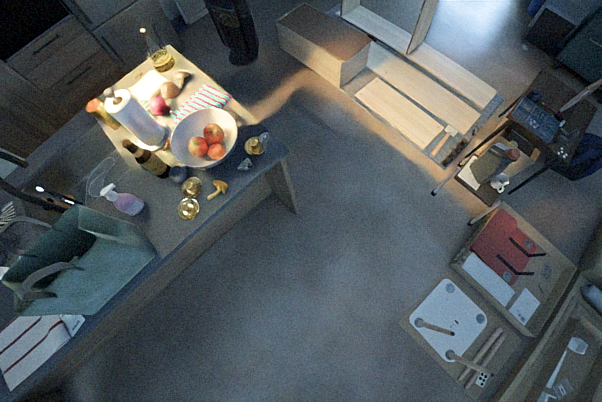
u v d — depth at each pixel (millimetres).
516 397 1310
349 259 1723
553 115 1375
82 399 1502
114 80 2156
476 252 1621
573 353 1349
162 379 1536
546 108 1393
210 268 1754
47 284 741
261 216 1852
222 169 967
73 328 806
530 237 1680
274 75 2262
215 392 1502
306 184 1910
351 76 2162
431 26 2385
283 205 1869
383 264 1699
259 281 1710
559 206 1740
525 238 1670
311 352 1553
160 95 1107
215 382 1521
